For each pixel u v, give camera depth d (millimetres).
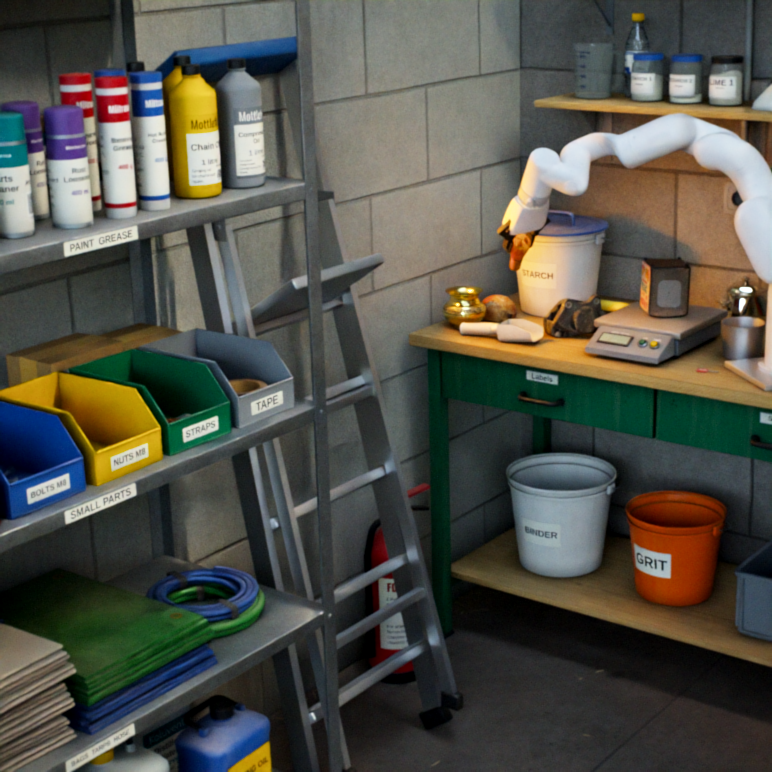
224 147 2852
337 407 3472
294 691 3378
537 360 3804
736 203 4018
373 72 3827
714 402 3583
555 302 4123
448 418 4340
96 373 2955
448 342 3959
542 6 4257
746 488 4247
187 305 3429
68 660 2770
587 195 4320
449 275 4233
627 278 4309
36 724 2633
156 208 2678
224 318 3260
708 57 3998
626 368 3677
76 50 3064
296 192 2896
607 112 4209
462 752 3706
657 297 3804
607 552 4355
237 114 2823
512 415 4614
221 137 2851
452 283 4250
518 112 4381
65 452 2634
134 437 2699
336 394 3499
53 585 3088
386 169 3931
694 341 3784
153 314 3306
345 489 3510
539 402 3839
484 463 4530
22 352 2997
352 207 3845
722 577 4173
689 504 4143
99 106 2569
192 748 3087
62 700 2685
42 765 2628
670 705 3894
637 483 4460
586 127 4268
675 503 4155
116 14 3124
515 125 4379
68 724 2749
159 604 2990
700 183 4101
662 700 3920
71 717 2735
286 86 3508
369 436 3653
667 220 4188
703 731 3768
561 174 3675
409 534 3627
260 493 3317
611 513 4541
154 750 3245
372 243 3933
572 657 4157
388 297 4024
